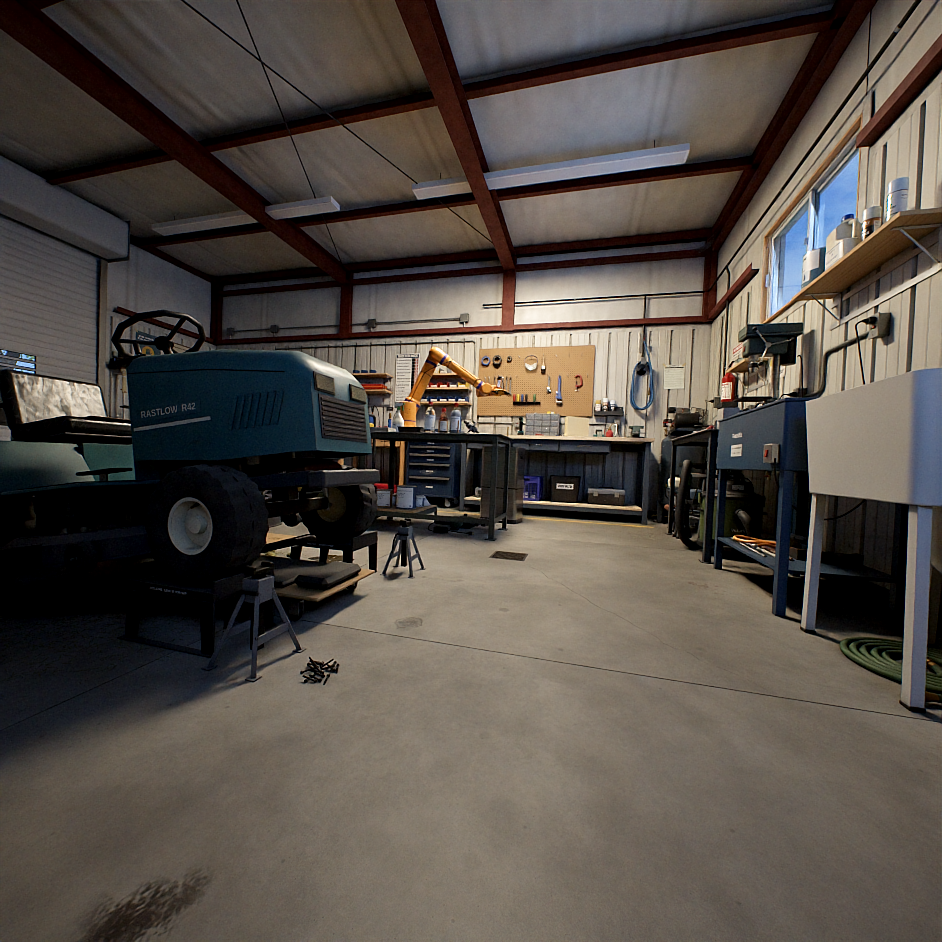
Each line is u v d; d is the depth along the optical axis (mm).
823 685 1120
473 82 2885
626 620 1547
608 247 4796
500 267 5109
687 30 2478
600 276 4865
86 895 520
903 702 1028
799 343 2640
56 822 620
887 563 1800
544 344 5041
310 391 1383
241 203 3928
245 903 520
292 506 1642
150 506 1259
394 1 2350
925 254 1664
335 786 714
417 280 5478
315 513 1949
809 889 564
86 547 1212
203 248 5371
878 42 2008
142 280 5273
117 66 2821
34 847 579
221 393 1406
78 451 1723
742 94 2852
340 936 489
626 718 941
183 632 1294
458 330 5263
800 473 2288
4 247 3978
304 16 2459
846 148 2290
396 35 2545
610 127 3188
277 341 6036
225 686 1005
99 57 2760
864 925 520
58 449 1659
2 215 3974
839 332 2226
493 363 5186
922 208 1688
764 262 3238
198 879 547
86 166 3887
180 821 632
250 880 549
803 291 2224
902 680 1038
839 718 969
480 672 1123
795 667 1219
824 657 1293
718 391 4185
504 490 3565
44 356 4301
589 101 2979
